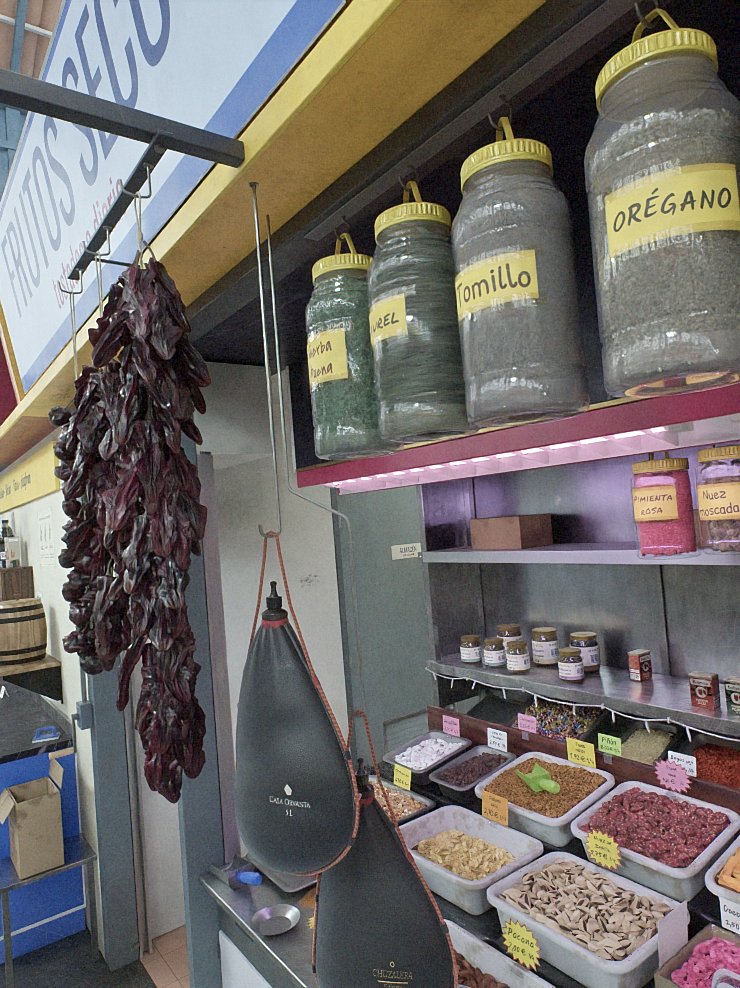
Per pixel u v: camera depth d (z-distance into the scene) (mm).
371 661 3822
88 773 2961
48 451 3268
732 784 1778
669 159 595
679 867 1446
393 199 1162
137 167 984
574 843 1723
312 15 816
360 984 1022
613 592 2244
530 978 1301
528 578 2541
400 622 3971
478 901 1540
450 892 1596
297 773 941
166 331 917
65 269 1839
